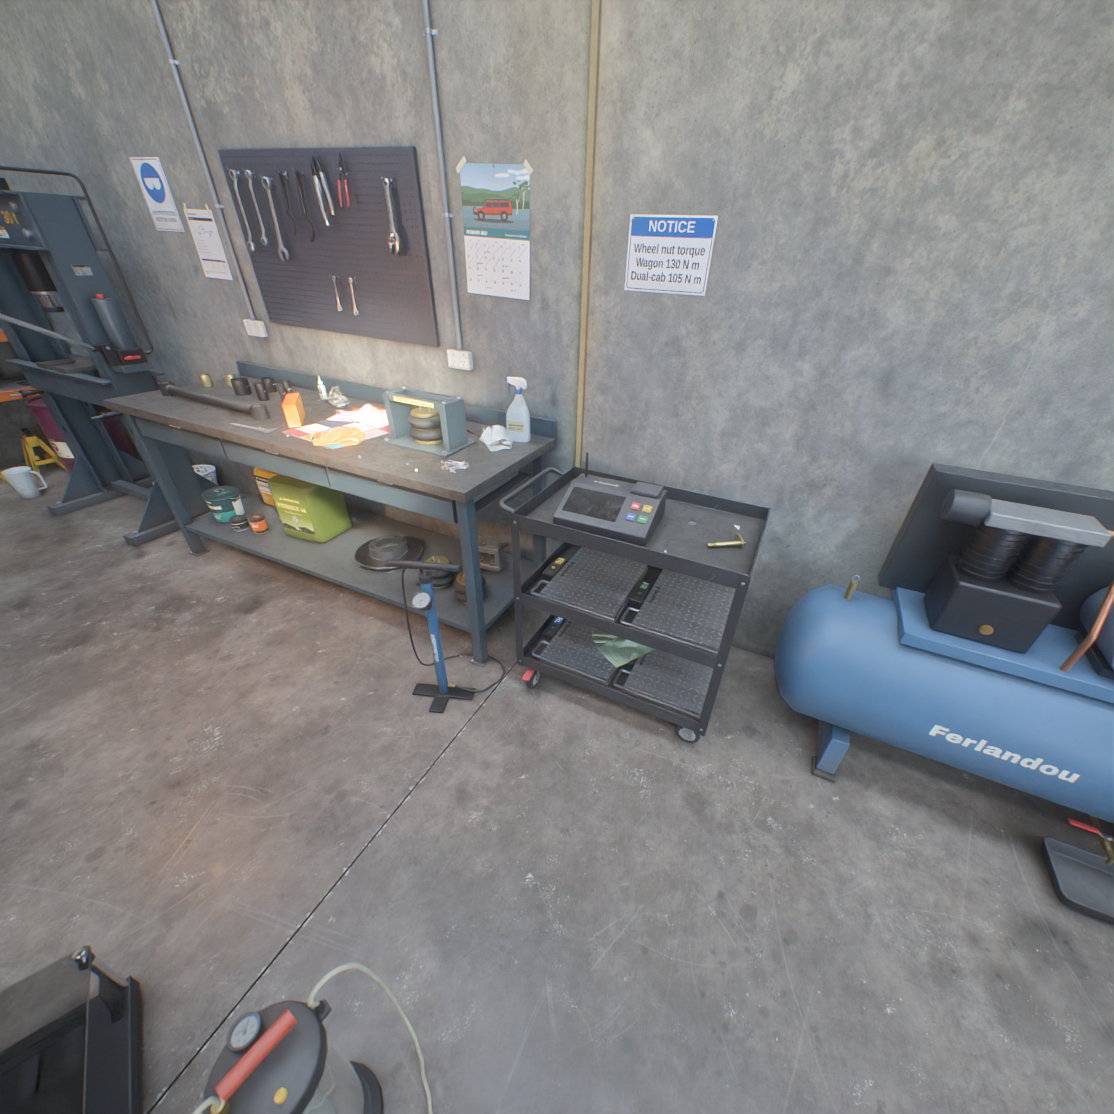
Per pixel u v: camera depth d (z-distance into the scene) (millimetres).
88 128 2471
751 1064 1157
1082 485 1503
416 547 2590
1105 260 1261
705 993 1260
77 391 2778
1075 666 1376
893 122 1298
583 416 2101
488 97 1664
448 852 1518
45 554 2805
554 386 2085
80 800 1624
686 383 1845
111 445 3312
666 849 1550
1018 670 1385
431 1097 1095
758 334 1665
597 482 1754
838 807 1695
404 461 1873
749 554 1564
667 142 1517
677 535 1652
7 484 3522
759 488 1925
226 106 2093
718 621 1729
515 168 1733
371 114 1855
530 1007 1224
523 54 1565
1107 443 1432
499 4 1529
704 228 1581
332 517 2650
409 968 1280
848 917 1417
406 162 1868
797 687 1644
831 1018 1231
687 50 1398
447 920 1370
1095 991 1302
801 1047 1185
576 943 1336
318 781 1701
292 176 2102
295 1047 791
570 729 1917
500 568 2465
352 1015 1202
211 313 2761
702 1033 1197
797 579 2049
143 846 1510
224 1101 725
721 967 1306
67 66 2337
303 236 2228
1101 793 1359
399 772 1738
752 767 1809
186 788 1668
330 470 1972
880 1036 1208
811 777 1786
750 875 1498
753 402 1778
